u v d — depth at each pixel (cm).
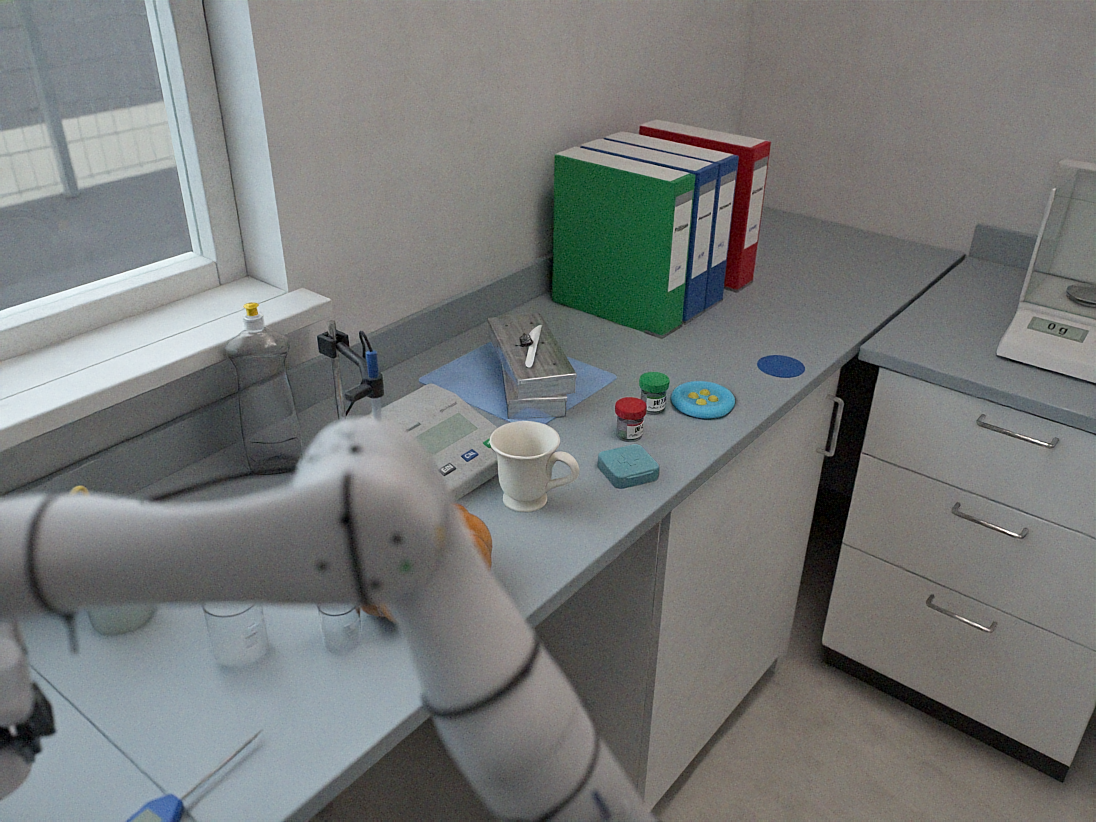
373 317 175.2
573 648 180.9
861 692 232.0
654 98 223.4
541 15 183.9
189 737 106.2
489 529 138.6
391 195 168.8
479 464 147.1
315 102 150.0
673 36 221.1
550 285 212.0
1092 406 171.6
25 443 131.5
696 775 210.7
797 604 258.4
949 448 188.9
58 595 53.9
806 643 245.8
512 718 61.5
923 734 221.5
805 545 221.5
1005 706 204.2
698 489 156.5
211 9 141.4
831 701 229.4
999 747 217.5
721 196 192.2
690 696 187.4
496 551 134.4
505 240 197.7
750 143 200.0
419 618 63.1
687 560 162.9
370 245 168.8
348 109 155.4
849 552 213.8
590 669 180.1
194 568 53.2
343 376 171.4
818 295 212.2
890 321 205.0
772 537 194.8
